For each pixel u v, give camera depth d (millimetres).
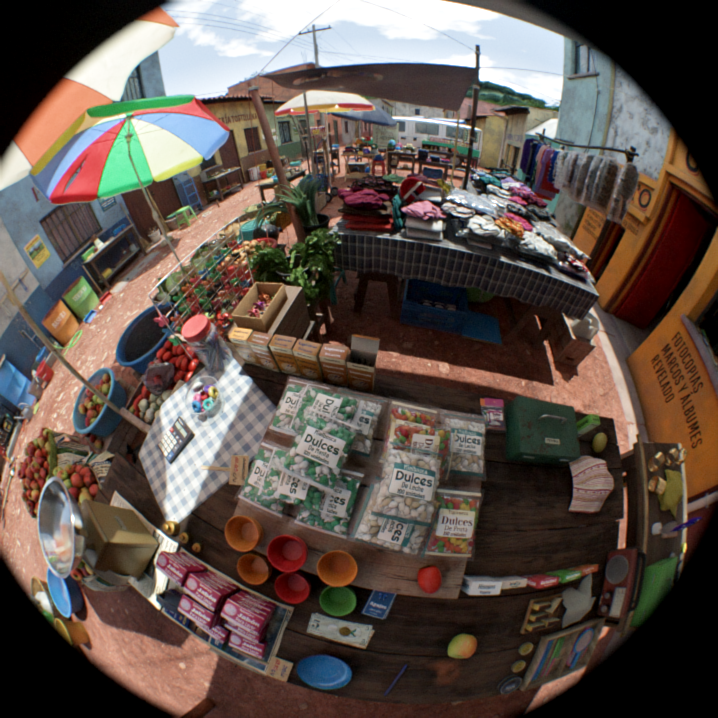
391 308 1827
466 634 267
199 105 721
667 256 863
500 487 531
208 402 700
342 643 308
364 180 1426
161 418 708
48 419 1373
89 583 300
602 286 1893
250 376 817
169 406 741
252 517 471
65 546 178
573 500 432
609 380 1372
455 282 1346
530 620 250
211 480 588
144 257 3472
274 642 301
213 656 472
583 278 1067
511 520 467
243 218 2917
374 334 1813
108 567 246
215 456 635
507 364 1577
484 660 204
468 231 1161
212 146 1423
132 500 516
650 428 943
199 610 276
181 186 4054
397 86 1365
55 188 585
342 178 5091
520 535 434
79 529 203
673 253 771
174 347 1178
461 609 338
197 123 1096
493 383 1494
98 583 330
